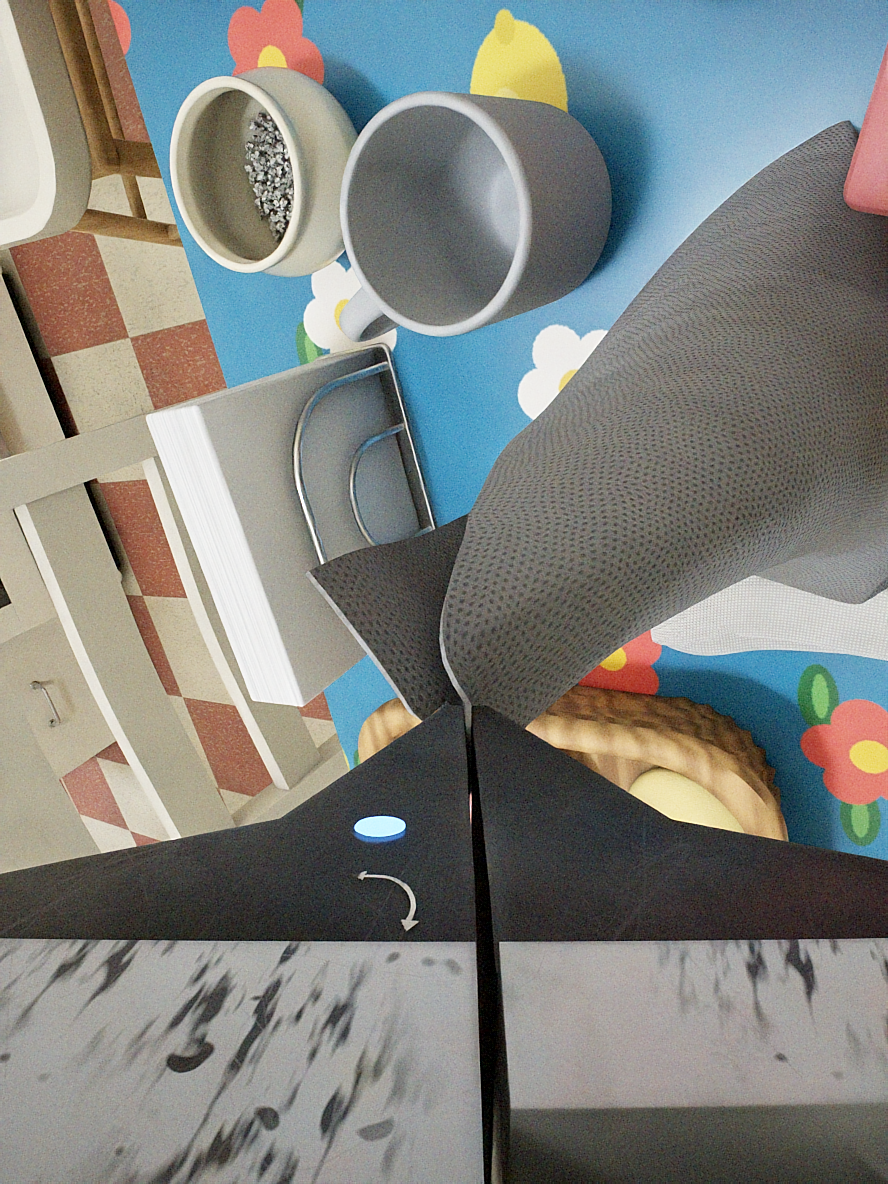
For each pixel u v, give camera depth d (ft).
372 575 0.415
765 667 1.275
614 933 0.177
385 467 1.415
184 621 6.558
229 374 1.603
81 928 0.176
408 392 1.401
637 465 0.492
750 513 0.506
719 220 0.926
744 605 1.215
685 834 0.221
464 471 1.412
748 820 1.145
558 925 0.179
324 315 1.422
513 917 0.181
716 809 1.358
